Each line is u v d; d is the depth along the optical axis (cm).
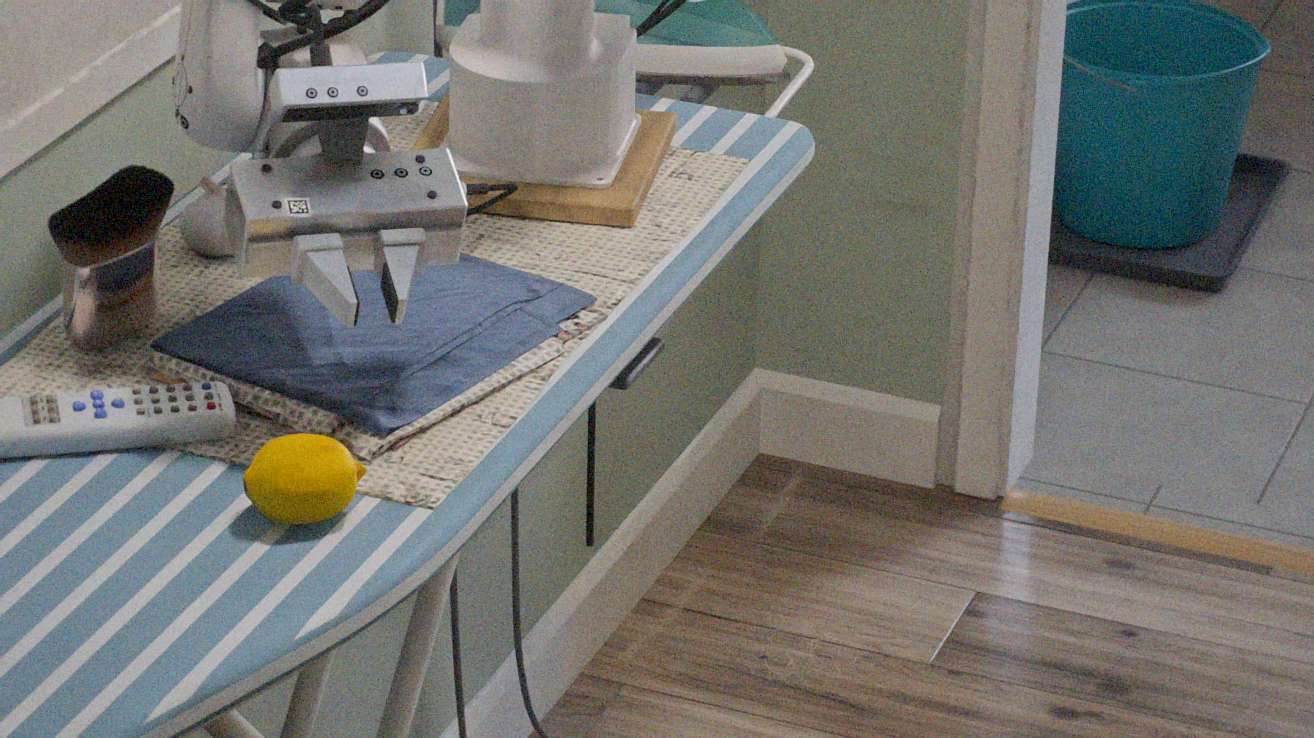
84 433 219.1
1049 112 384.8
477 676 341.4
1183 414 417.0
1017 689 362.7
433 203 216.7
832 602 377.4
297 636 202.2
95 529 211.9
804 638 370.8
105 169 255.2
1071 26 464.8
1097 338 434.2
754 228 394.9
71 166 250.5
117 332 232.3
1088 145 451.7
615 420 364.3
